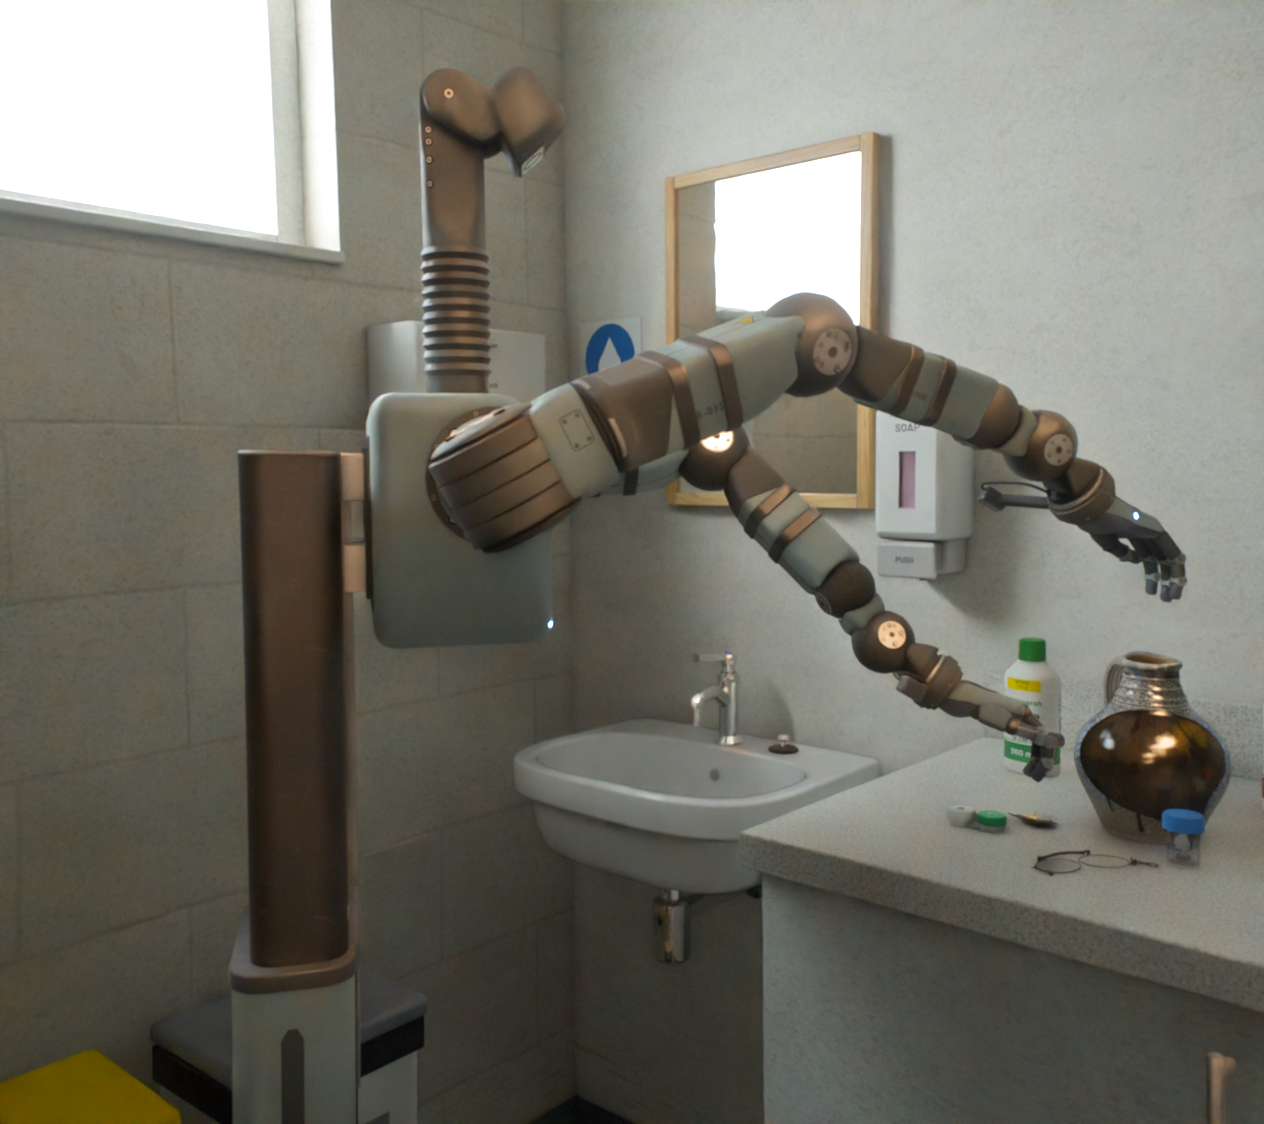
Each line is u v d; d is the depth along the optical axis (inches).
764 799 64.34
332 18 73.15
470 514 37.35
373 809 77.40
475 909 84.29
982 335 67.61
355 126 74.55
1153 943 40.06
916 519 66.76
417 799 80.04
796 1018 50.69
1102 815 50.79
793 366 40.44
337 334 74.02
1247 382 59.04
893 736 72.74
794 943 50.53
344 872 43.67
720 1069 83.18
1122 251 62.49
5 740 60.71
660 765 79.10
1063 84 64.06
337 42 73.45
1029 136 65.35
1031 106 65.20
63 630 62.52
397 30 76.69
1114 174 62.57
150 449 65.52
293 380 71.85
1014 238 66.14
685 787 77.87
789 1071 51.10
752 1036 81.19
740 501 54.43
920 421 43.93
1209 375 60.11
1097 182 63.14
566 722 90.38
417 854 80.24
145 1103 56.91
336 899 43.34
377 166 75.84
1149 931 40.48
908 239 70.27
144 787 66.05
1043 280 65.21
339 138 73.72
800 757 73.37
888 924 47.51
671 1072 86.17
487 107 44.52
